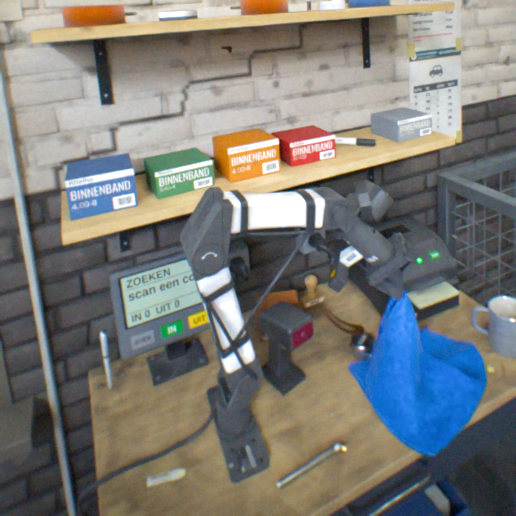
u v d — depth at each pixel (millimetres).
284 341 872
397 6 1017
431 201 1448
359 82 1268
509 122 1573
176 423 865
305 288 1265
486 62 1485
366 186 901
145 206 848
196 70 1052
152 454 807
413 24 1326
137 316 916
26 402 958
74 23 783
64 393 1003
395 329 897
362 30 1242
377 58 1286
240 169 940
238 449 795
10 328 940
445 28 1384
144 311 923
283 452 795
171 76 1028
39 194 935
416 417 815
